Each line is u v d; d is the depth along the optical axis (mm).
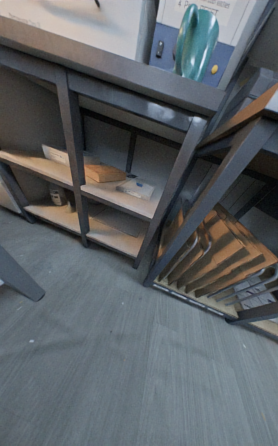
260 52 449
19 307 439
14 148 566
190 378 426
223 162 238
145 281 610
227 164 218
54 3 273
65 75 269
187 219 323
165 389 388
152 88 220
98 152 967
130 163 878
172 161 852
